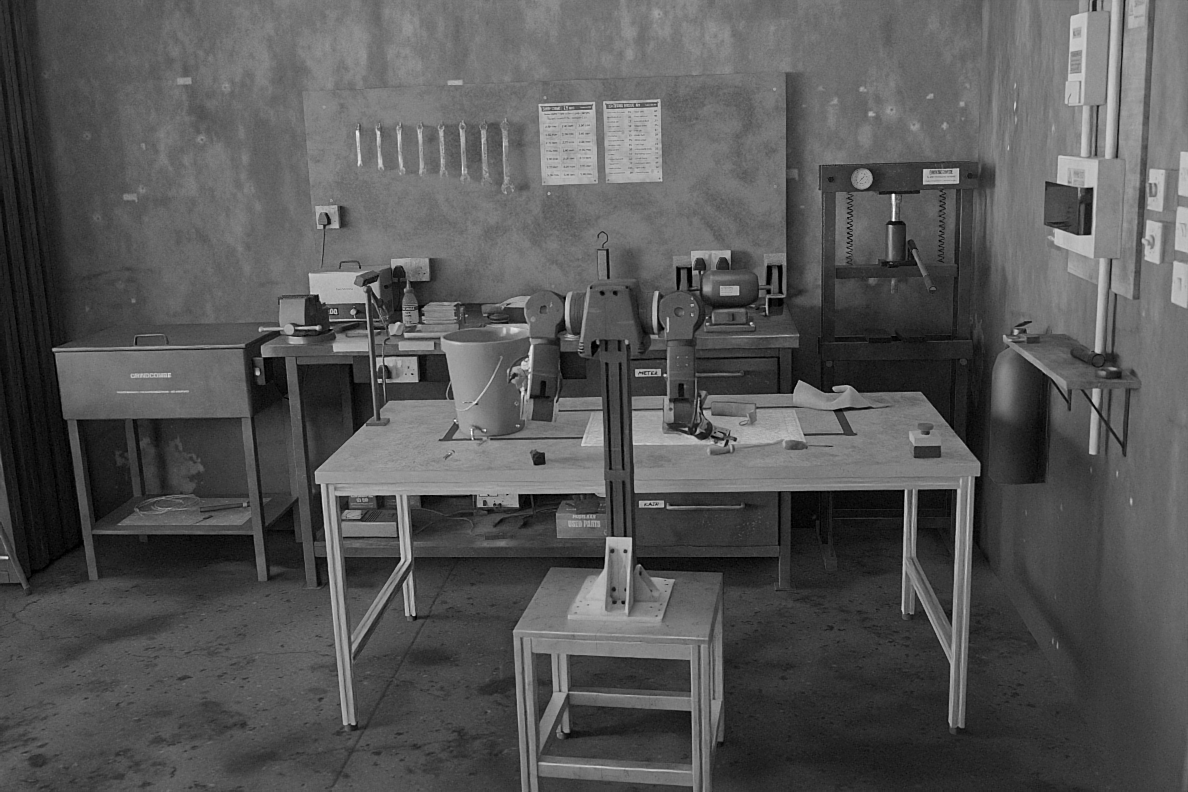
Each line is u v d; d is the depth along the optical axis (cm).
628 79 442.0
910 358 428.1
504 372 335.6
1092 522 312.6
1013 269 391.7
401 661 372.4
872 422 341.3
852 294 456.2
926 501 471.5
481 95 448.2
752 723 326.4
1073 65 297.4
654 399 379.0
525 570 444.8
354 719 328.8
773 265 403.0
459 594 424.2
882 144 442.9
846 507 475.1
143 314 484.3
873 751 309.4
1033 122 363.8
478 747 319.0
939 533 466.9
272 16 453.0
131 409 431.3
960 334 426.5
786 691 343.8
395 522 428.9
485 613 406.9
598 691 318.1
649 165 448.2
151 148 468.7
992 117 416.8
